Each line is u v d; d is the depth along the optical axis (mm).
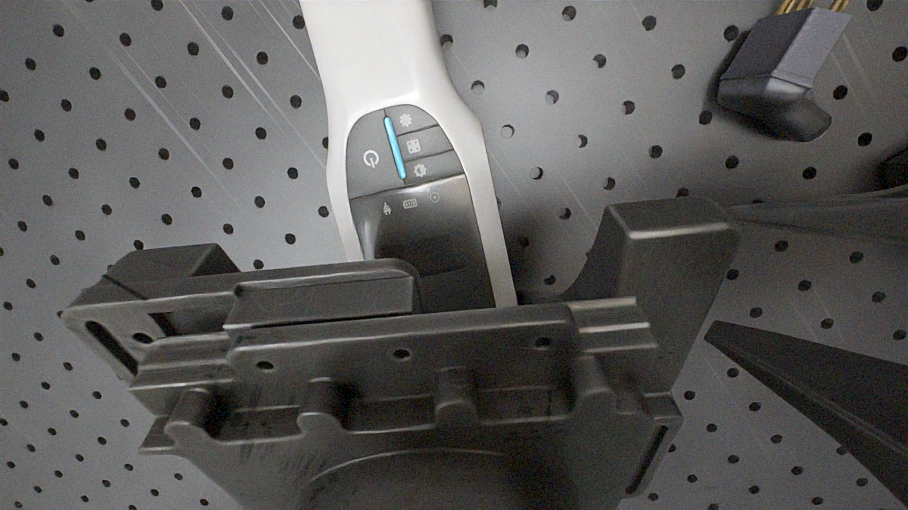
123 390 255
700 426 225
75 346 250
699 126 186
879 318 201
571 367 59
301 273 66
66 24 200
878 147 182
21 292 243
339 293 64
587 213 201
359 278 66
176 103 205
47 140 216
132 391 61
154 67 201
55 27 202
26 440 273
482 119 194
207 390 61
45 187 224
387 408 63
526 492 63
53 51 204
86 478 278
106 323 68
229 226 226
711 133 186
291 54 194
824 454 223
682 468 233
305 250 219
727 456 229
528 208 203
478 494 60
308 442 61
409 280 64
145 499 278
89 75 205
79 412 263
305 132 203
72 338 248
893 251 192
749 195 192
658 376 94
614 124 189
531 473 66
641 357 59
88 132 213
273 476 69
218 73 199
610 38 180
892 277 196
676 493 238
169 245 226
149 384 61
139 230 225
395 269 65
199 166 213
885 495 226
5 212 230
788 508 234
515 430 61
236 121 205
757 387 216
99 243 230
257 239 220
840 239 193
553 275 211
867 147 182
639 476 118
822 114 167
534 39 183
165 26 196
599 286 83
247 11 191
